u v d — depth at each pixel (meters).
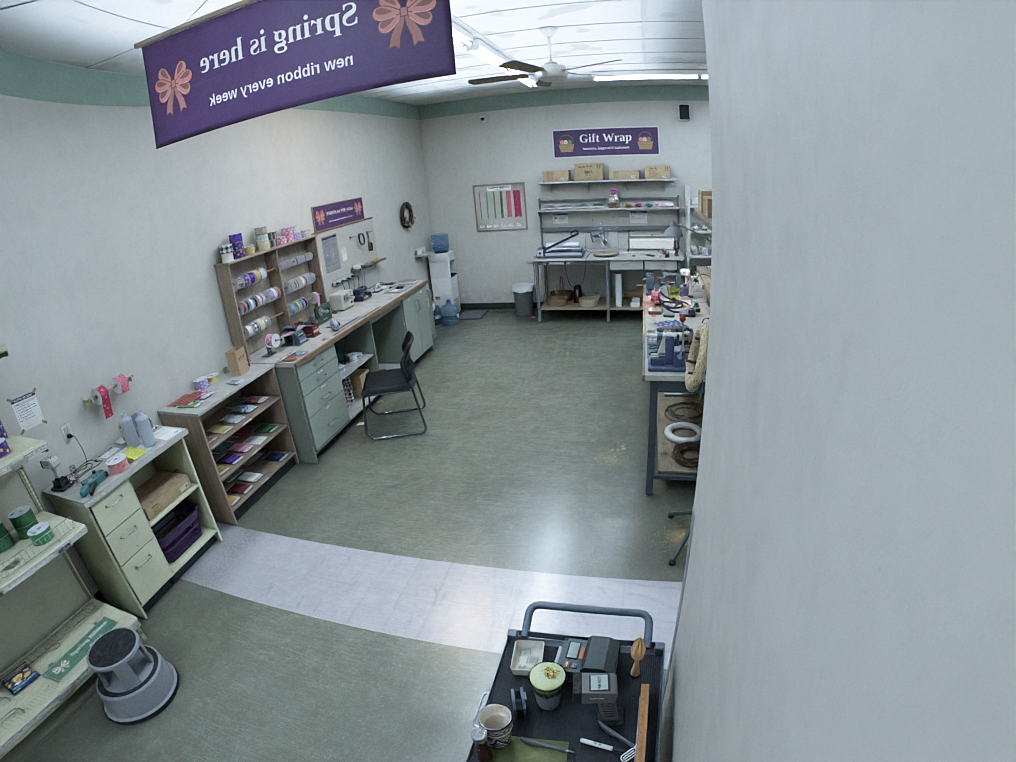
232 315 3.902
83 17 1.863
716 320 1.024
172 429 3.008
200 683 2.218
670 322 4.079
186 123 1.672
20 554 1.818
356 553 3.204
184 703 2.092
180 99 1.637
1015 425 0.148
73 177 2.453
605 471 3.863
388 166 6.513
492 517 3.470
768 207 0.554
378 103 6.103
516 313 7.857
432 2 1.341
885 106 0.235
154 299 3.201
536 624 2.590
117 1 1.778
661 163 6.831
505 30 3.439
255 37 1.486
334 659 2.421
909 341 0.236
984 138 0.160
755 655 0.516
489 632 2.563
